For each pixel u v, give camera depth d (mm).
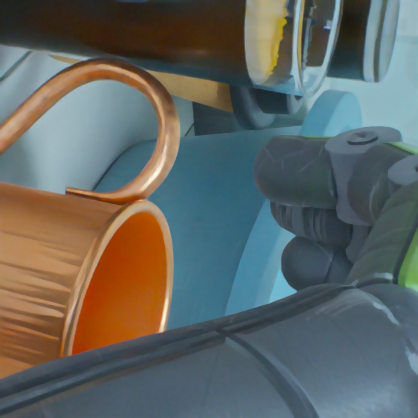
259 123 389
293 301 95
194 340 89
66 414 80
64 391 82
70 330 253
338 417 86
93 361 86
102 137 489
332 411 86
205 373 85
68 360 88
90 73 316
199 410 82
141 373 84
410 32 550
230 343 88
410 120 587
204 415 82
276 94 370
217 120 644
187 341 89
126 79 312
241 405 84
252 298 381
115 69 313
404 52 559
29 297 261
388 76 573
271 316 92
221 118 642
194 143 504
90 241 267
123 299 331
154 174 299
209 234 432
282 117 622
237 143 491
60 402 81
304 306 93
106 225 267
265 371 86
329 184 148
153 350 87
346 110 492
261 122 391
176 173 480
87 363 86
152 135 556
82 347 330
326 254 186
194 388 84
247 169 467
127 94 510
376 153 139
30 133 415
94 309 334
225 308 403
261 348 88
